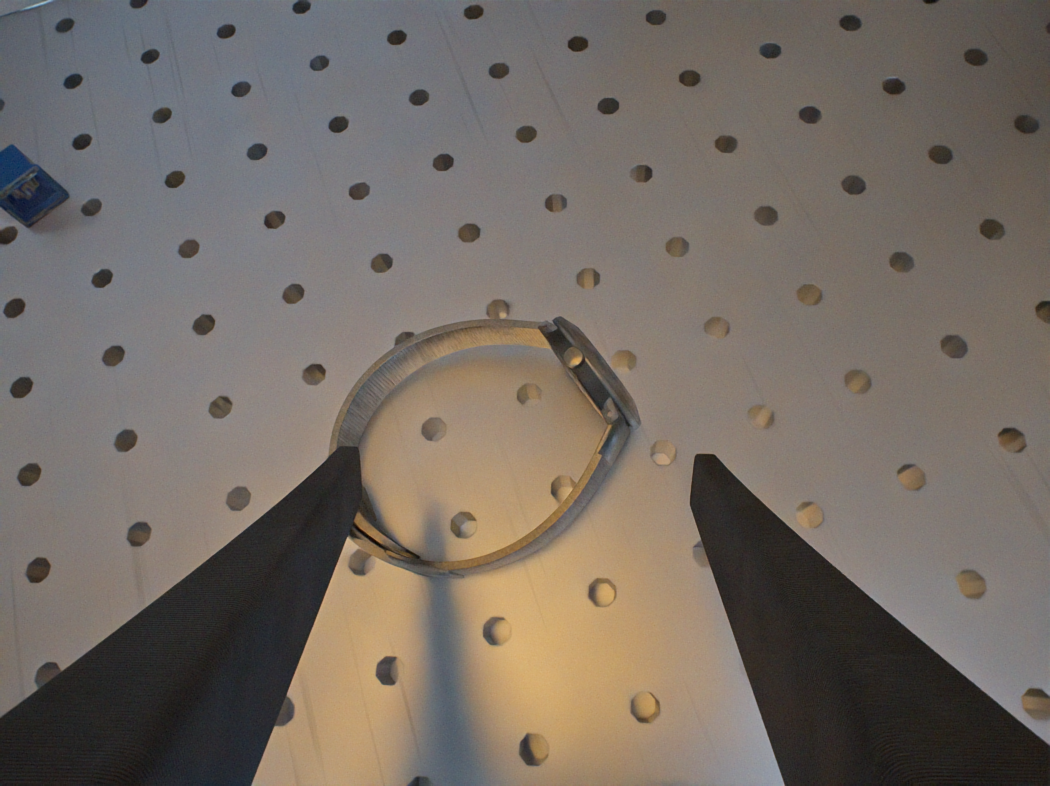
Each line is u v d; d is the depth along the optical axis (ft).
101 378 0.637
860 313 0.600
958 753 0.205
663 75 0.701
